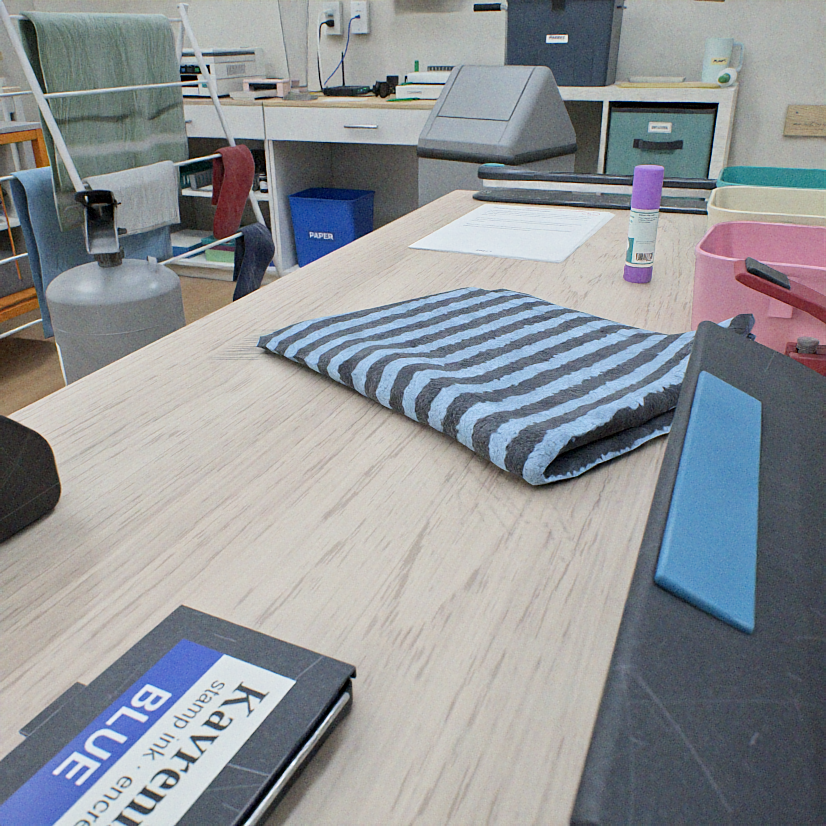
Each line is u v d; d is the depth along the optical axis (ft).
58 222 6.080
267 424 1.314
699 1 9.001
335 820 0.649
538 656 0.817
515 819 0.648
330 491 1.118
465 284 2.033
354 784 0.680
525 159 7.463
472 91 7.764
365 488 1.124
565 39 8.613
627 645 0.494
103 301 3.771
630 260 2.007
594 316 1.674
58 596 0.915
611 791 0.400
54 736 0.675
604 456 1.164
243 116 9.891
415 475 1.156
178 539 1.016
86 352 3.873
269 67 11.277
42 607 0.898
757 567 0.605
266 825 0.646
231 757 0.653
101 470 1.182
